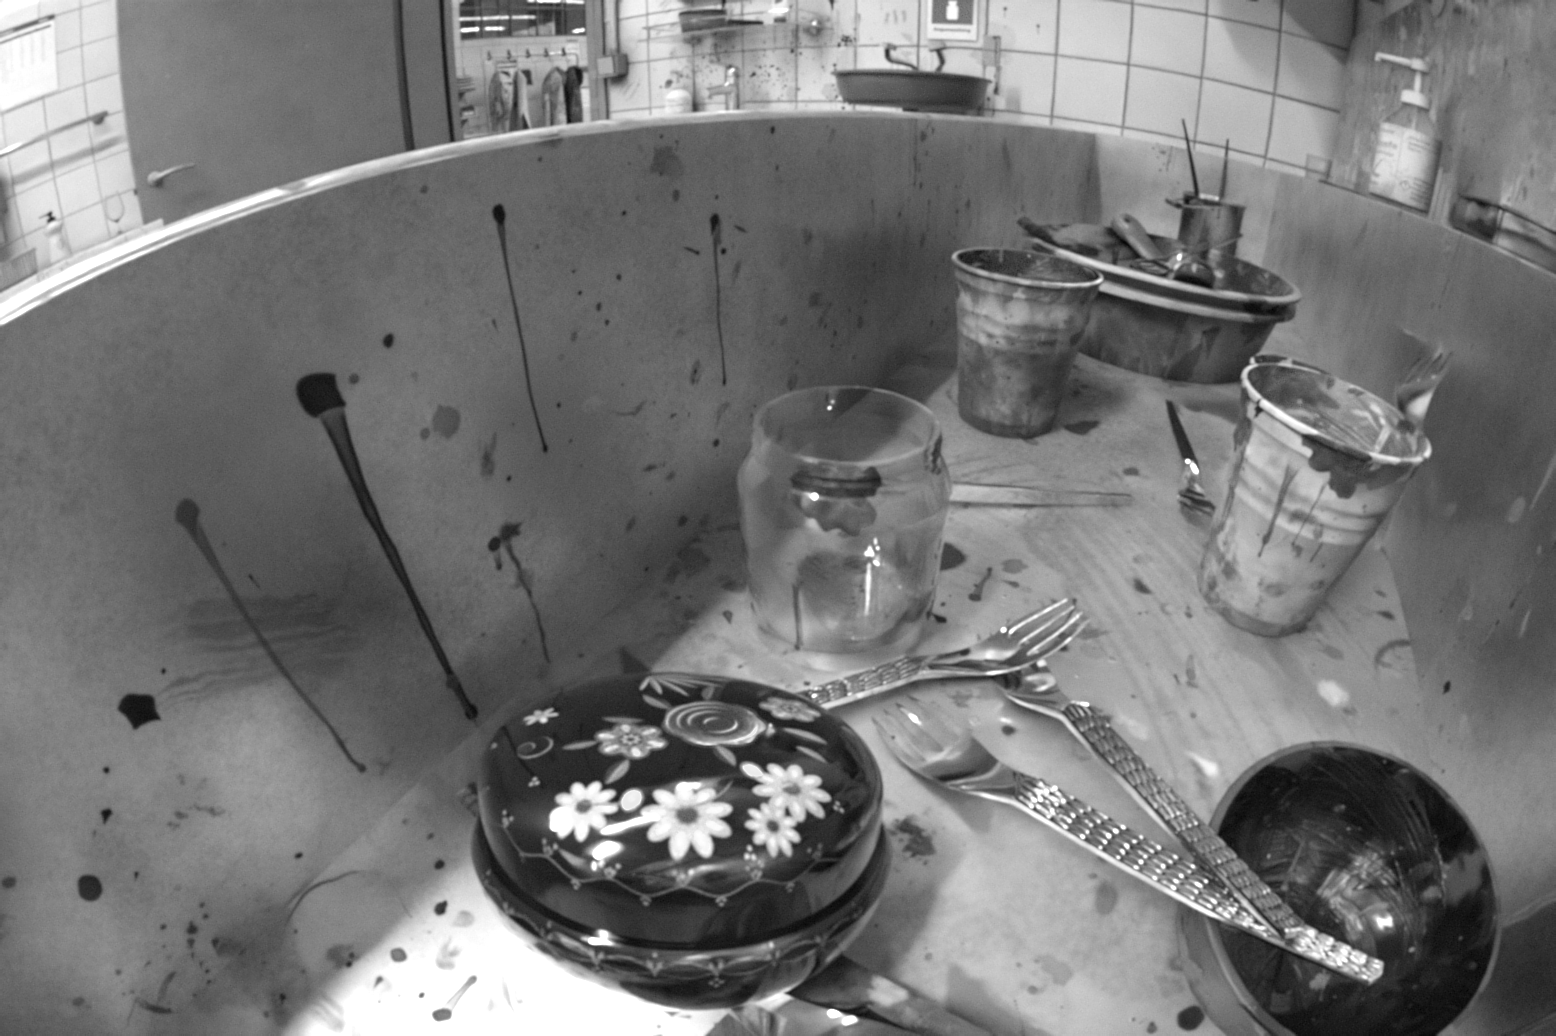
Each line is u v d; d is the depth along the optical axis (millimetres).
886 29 1207
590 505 270
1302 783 176
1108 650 282
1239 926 120
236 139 1429
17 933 70
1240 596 281
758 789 136
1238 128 1006
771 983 124
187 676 131
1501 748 162
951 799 224
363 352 159
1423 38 423
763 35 1328
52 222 936
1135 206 1174
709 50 1406
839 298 404
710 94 1309
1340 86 836
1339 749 168
